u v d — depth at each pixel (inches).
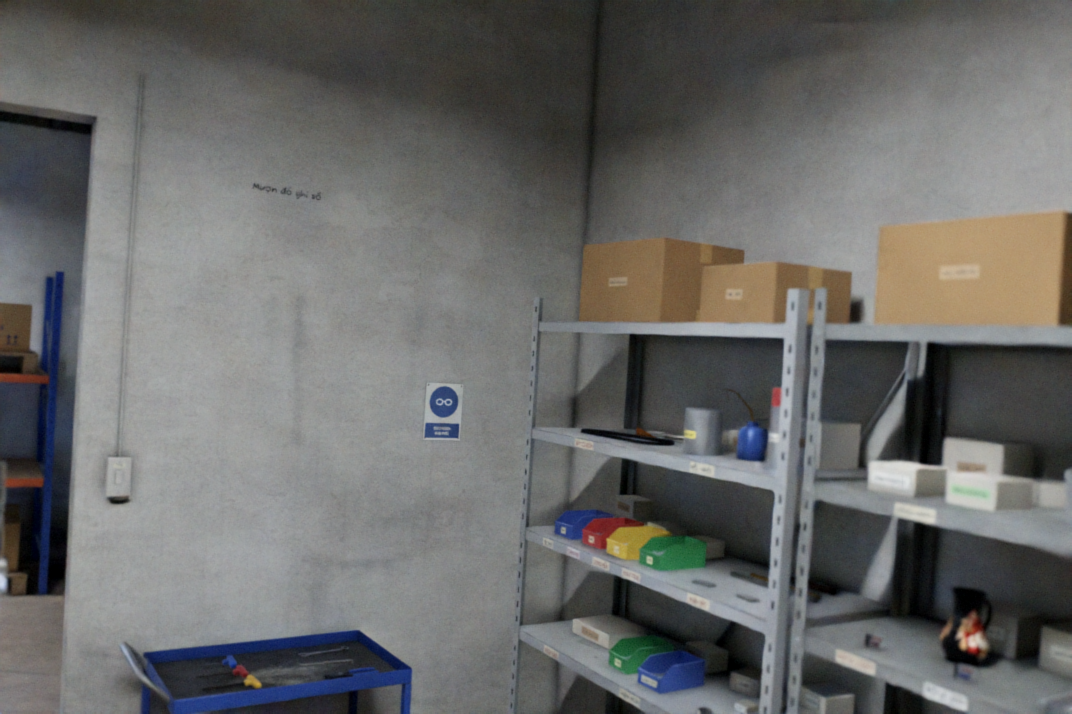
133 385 115.75
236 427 122.43
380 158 131.16
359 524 131.61
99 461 114.07
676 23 131.96
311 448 127.69
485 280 140.33
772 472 90.44
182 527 119.40
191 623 120.39
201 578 120.84
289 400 125.90
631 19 141.28
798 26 111.87
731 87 121.58
